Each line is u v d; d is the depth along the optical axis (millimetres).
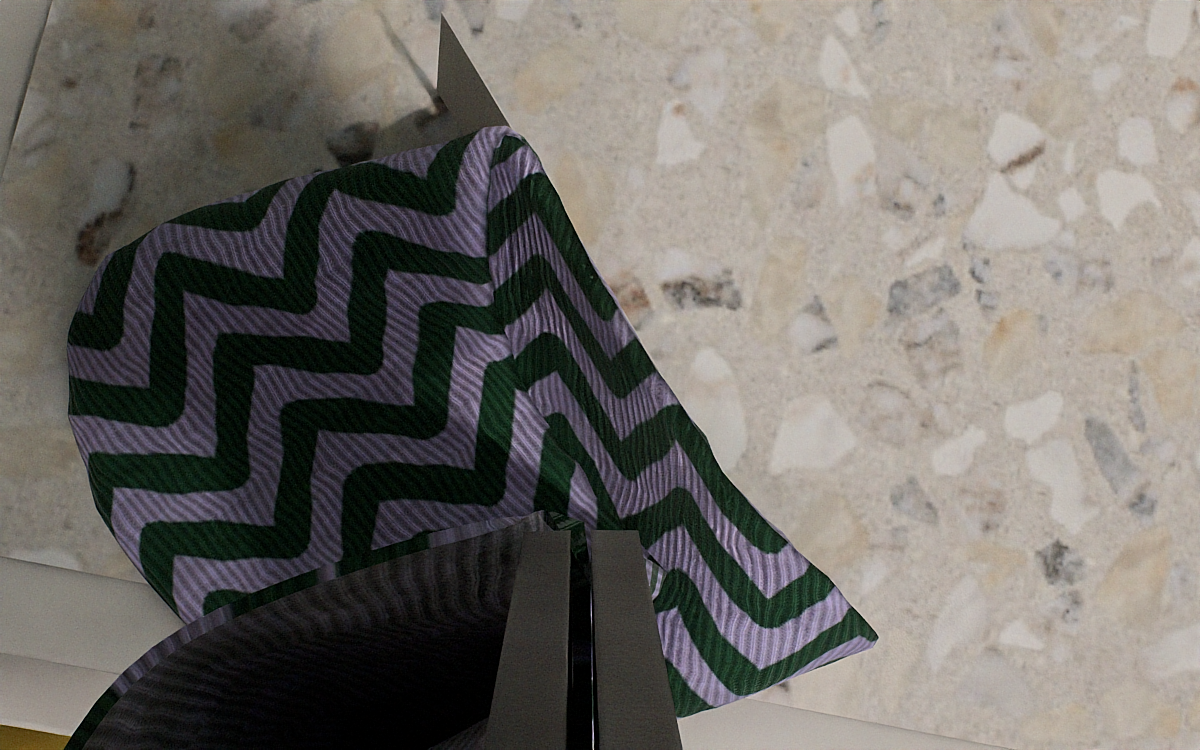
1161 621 251
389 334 220
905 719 240
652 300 243
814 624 208
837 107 254
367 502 225
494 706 73
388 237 207
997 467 250
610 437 221
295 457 224
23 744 745
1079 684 247
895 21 259
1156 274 261
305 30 239
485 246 206
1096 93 264
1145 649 250
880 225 252
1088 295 258
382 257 210
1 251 225
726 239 247
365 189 206
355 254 210
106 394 218
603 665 80
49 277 225
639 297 242
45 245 226
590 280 202
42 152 228
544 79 245
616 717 71
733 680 215
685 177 247
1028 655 246
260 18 237
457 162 200
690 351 243
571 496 226
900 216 253
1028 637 246
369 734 177
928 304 252
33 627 219
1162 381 258
